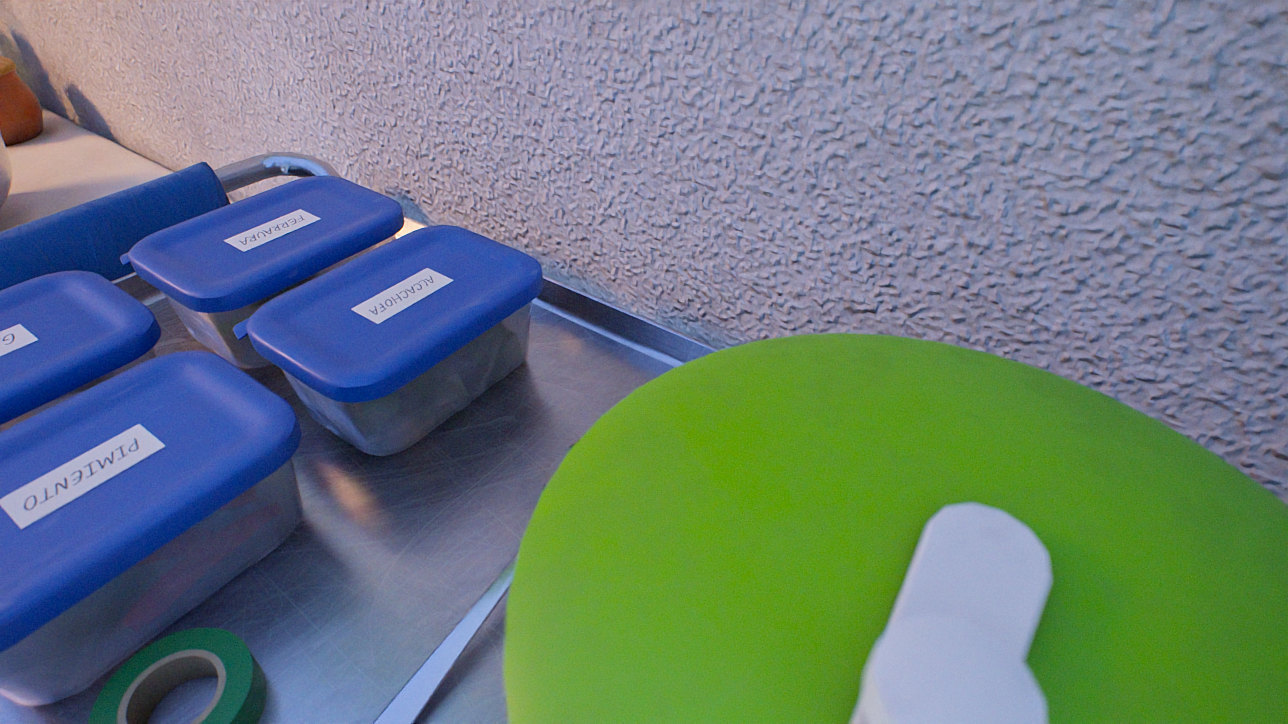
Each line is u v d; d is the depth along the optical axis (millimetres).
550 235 571
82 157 941
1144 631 171
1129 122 308
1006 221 360
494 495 400
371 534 377
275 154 629
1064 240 348
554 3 452
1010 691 123
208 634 309
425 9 522
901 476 210
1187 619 174
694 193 465
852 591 178
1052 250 354
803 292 455
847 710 156
